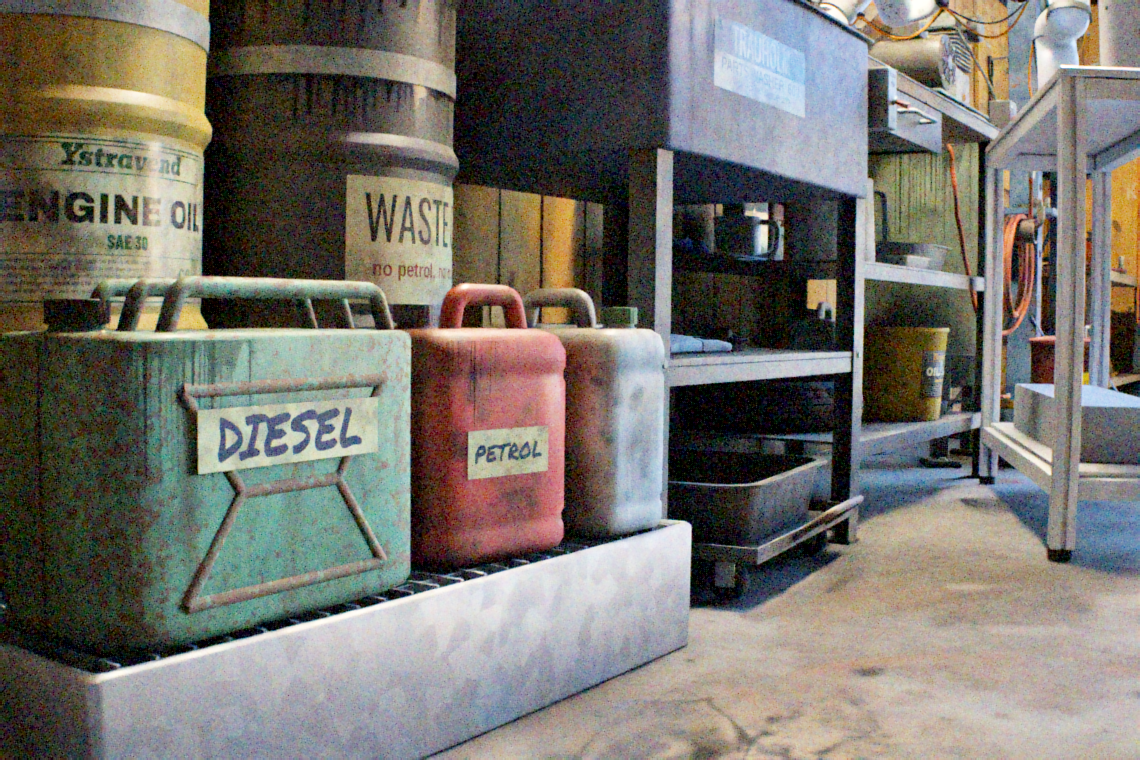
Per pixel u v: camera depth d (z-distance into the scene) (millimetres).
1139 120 2304
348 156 1321
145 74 1067
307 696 940
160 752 819
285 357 926
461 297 1213
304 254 1316
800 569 1918
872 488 2847
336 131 1317
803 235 2345
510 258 2337
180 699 834
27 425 834
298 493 943
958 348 3287
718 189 2027
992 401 2918
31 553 840
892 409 2745
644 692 1276
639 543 1355
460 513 1153
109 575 809
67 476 812
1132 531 2251
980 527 2309
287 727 922
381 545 1032
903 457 3497
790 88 1832
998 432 2785
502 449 1188
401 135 1365
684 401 2534
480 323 1763
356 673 986
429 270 1417
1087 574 1864
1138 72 1901
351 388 992
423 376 1136
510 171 1813
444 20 1424
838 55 1990
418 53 1378
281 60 1298
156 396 824
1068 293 1943
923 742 1114
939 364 2764
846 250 2153
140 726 804
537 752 1089
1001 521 2379
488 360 1169
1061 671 1336
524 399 1207
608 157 1637
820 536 2025
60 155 1011
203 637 868
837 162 1997
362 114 1331
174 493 838
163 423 829
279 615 933
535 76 1611
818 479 3001
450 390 1140
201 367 854
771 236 2909
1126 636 1480
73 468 808
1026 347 3702
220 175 1316
